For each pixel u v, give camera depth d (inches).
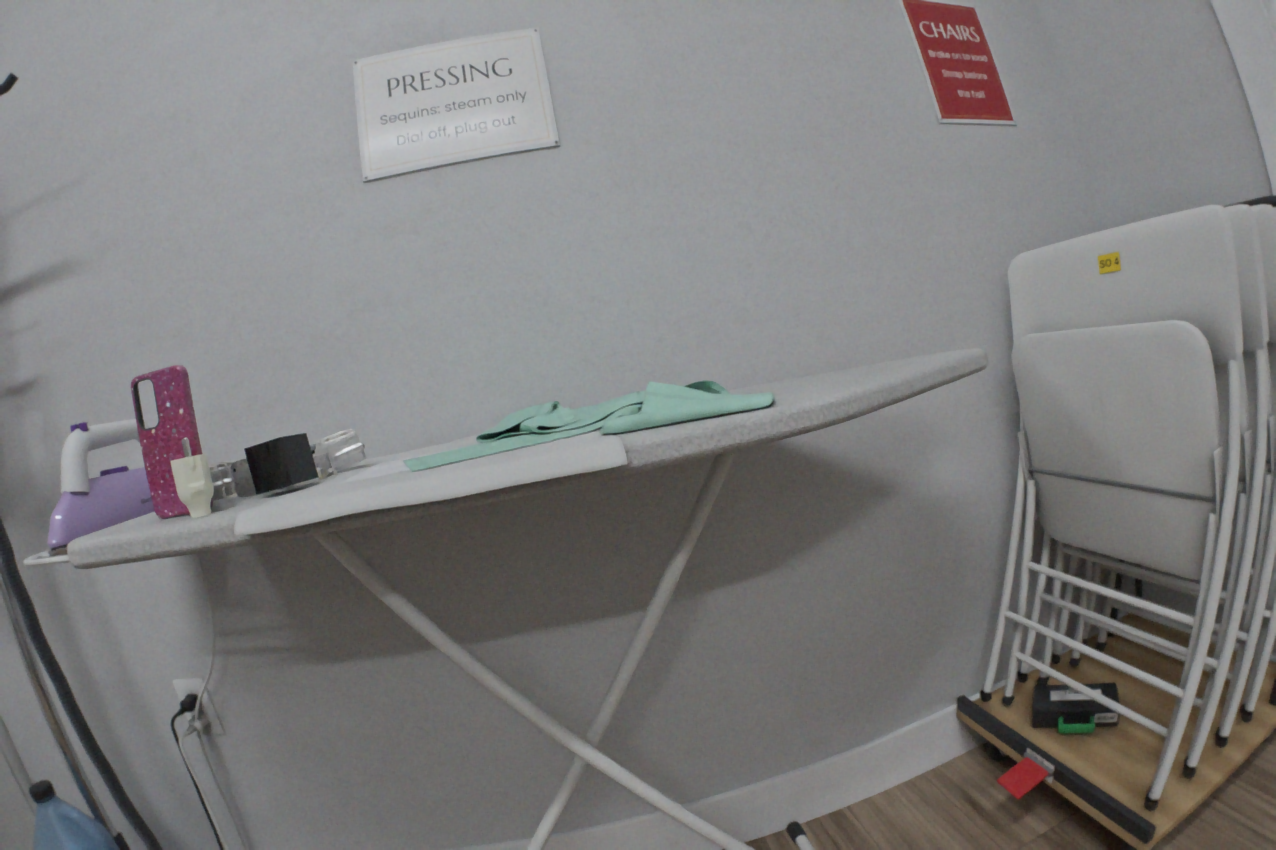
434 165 33.47
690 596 36.24
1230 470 20.82
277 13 31.68
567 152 34.78
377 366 33.34
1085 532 32.21
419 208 33.54
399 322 33.49
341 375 33.02
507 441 26.48
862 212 37.69
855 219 37.61
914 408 38.41
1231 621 21.51
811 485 37.32
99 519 20.84
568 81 34.71
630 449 19.45
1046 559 37.72
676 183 35.78
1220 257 20.72
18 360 29.14
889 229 38.01
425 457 25.93
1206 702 22.49
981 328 39.26
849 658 38.03
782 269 36.85
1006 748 32.62
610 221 35.22
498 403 34.41
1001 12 39.93
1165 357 23.69
